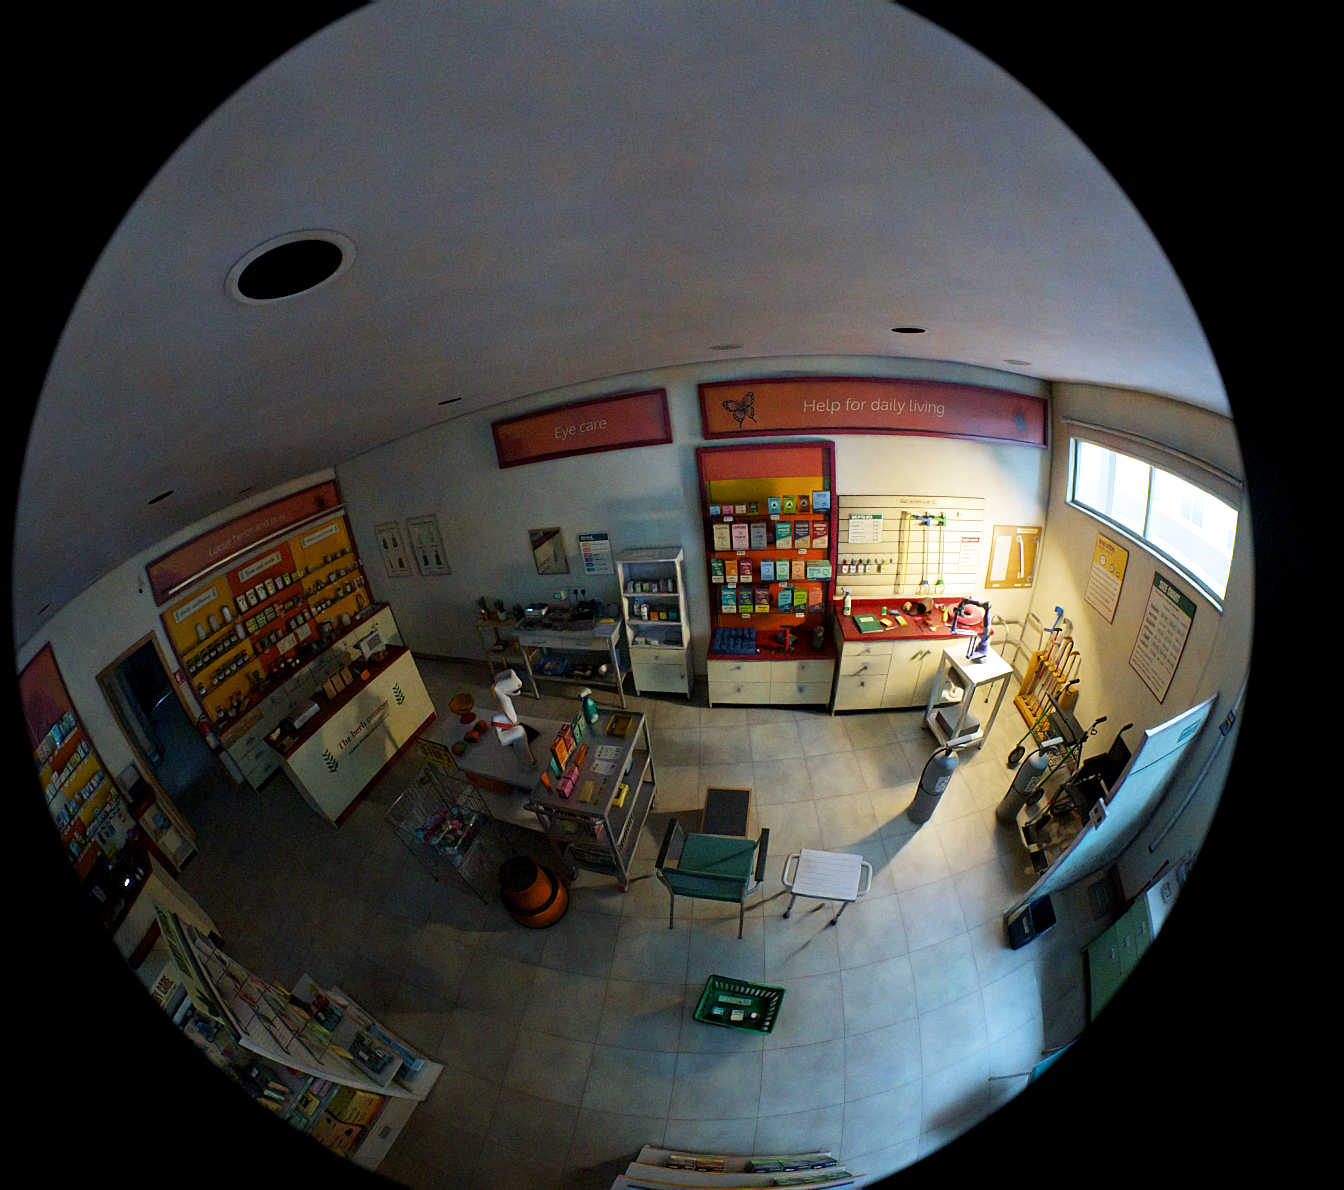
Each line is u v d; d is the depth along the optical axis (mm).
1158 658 823
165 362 264
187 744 3365
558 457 3566
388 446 4123
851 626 3069
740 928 1705
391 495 4402
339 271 405
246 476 1932
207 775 2872
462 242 496
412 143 202
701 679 4156
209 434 759
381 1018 1122
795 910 1823
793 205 471
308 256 315
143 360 199
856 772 2683
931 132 154
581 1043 1205
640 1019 1342
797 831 2364
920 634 2741
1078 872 823
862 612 3228
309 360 730
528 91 176
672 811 2757
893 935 1424
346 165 183
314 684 3880
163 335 203
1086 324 472
